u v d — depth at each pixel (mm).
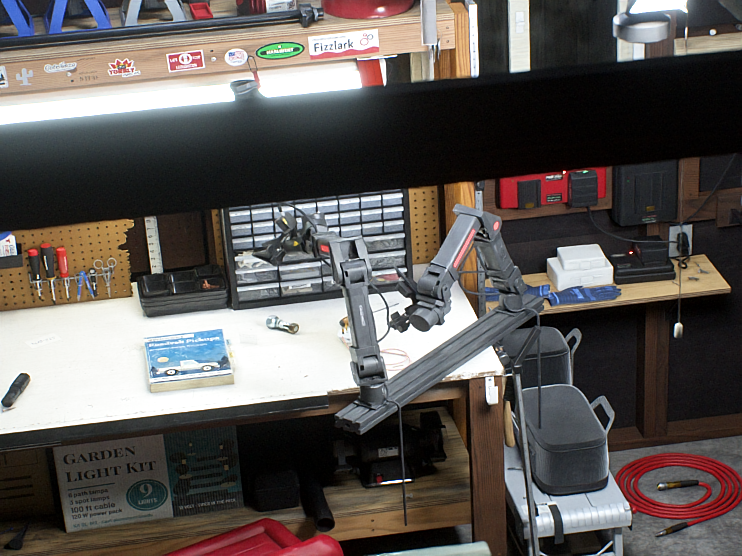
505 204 6034
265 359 5541
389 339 5613
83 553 5803
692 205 6231
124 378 5481
